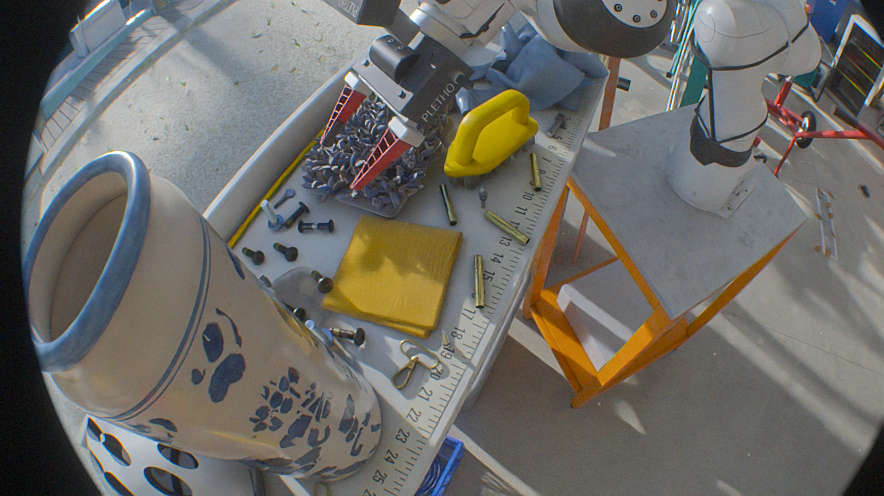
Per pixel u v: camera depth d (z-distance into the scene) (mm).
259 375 173
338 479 335
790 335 1273
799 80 2207
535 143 591
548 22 330
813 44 379
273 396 185
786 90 1705
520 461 1122
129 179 114
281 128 544
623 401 1211
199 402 133
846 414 1020
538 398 1236
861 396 1043
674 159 690
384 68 345
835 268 1425
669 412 1173
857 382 1086
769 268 1454
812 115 1703
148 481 208
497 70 626
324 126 624
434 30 331
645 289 617
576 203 1663
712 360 1260
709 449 1077
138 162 120
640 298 1148
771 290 1395
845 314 1283
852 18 1661
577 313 1134
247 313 169
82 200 127
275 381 187
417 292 456
